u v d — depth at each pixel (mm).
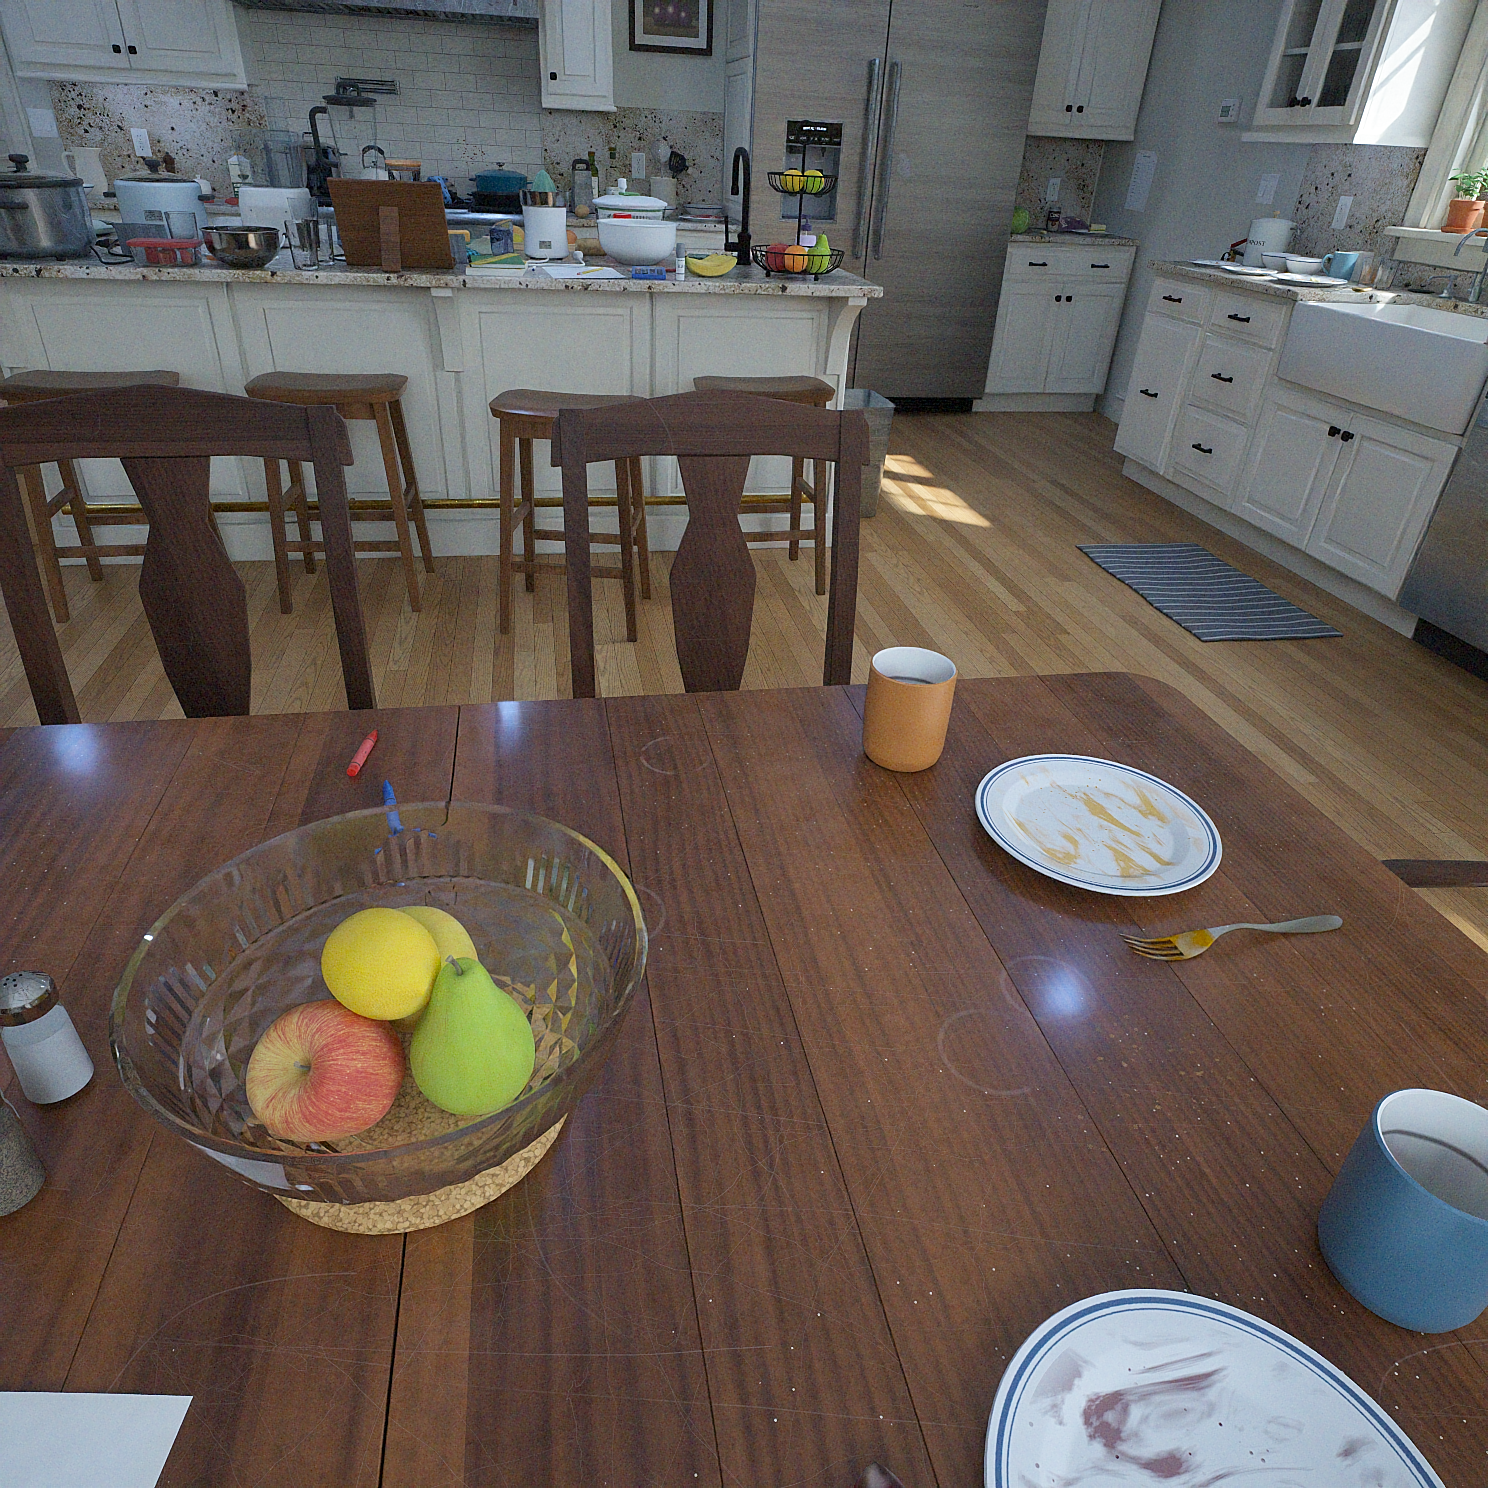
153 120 4767
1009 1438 451
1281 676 2932
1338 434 3326
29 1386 467
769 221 4882
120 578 3161
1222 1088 650
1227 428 3867
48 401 1154
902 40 4595
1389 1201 495
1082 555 3747
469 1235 541
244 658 1312
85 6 4273
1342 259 3753
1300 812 933
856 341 5258
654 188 5178
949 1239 551
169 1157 573
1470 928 1986
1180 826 882
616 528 3508
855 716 1052
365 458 3244
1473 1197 536
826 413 1321
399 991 528
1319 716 2728
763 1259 537
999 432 5340
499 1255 532
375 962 529
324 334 3037
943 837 874
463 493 3363
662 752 973
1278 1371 484
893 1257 541
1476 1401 491
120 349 2956
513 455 2732
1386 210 3798
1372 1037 694
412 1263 526
